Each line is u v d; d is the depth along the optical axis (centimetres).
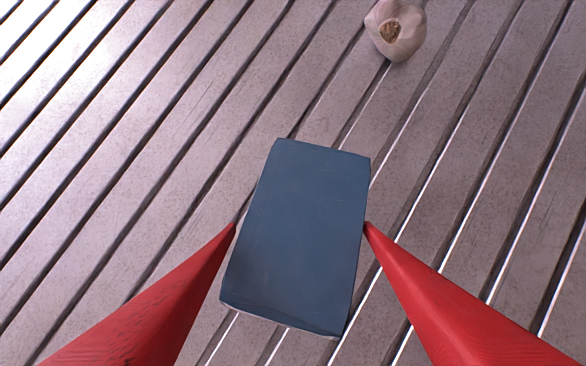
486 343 6.8
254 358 27.4
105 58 37.1
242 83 34.7
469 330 7.3
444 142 32.4
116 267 30.5
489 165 30.7
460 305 8.3
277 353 27.3
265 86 34.4
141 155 33.4
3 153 35.5
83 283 30.4
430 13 35.2
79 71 36.9
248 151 32.6
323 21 37.5
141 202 32.0
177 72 35.8
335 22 35.9
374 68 33.9
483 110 31.7
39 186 33.4
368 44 34.8
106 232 31.5
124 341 7.3
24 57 38.1
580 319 26.2
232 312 29.6
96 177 33.2
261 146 32.6
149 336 7.5
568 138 30.2
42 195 33.1
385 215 29.7
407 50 31.1
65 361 6.6
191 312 9.9
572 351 25.6
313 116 33.0
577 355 25.5
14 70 37.7
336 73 35.5
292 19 36.5
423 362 26.3
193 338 28.2
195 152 33.0
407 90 32.9
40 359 28.8
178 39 37.4
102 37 38.7
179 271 11.0
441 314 8.0
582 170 29.3
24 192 33.4
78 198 32.7
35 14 39.8
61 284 30.5
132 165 33.2
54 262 31.9
